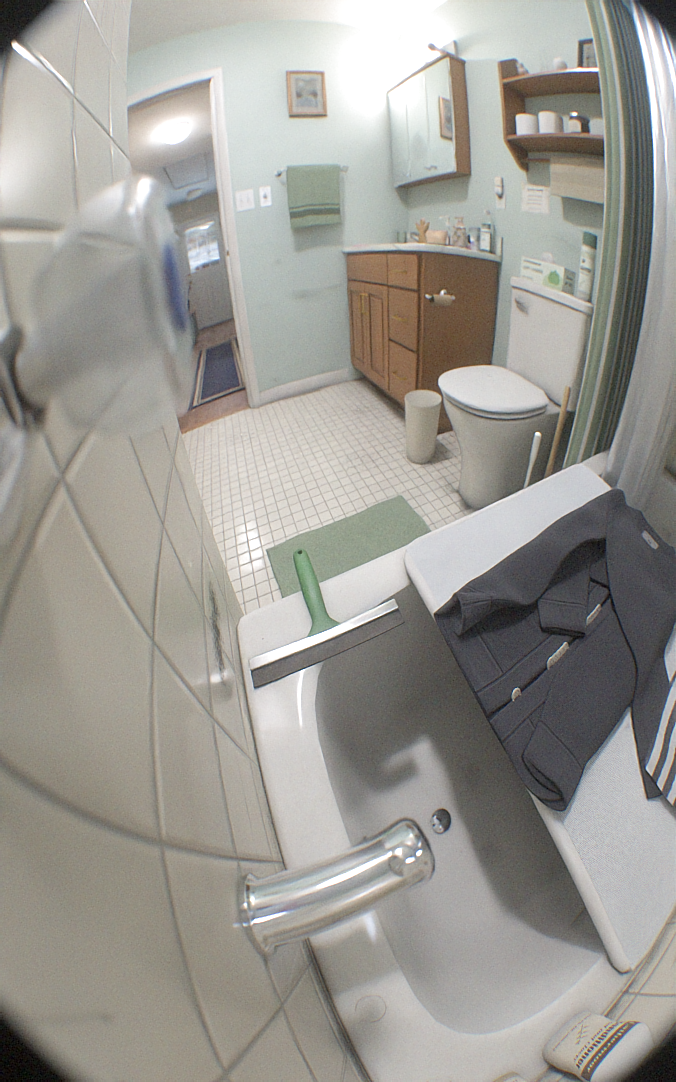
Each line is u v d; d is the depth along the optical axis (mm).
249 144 1123
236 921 120
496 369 1116
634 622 337
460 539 540
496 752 588
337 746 448
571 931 190
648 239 383
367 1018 135
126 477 184
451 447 1565
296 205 1399
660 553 433
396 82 1053
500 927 319
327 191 1408
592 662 335
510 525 553
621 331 546
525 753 286
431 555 522
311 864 168
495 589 416
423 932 324
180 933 72
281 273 1682
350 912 139
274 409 2040
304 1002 117
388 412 1868
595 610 389
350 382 2256
